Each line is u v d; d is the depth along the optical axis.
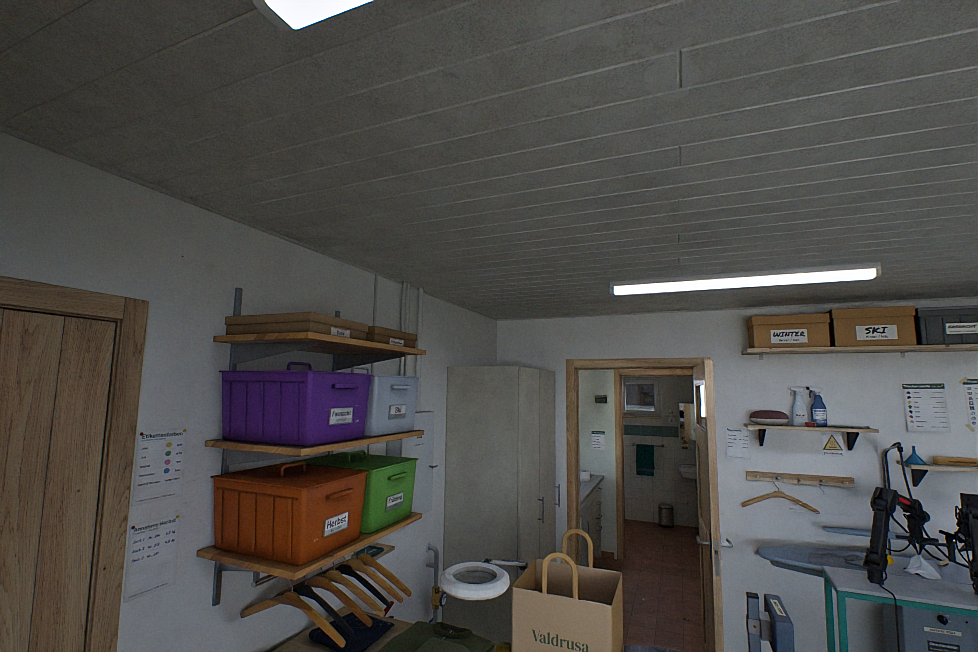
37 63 0.839
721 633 2.316
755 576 3.040
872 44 0.768
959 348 2.578
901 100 0.915
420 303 2.722
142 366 1.321
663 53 0.807
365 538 1.580
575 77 0.871
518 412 2.856
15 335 1.063
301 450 1.316
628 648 1.462
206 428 1.497
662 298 2.970
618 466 5.141
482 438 2.927
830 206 1.454
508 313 3.653
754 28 0.742
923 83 0.862
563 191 1.380
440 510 2.934
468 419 2.980
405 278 2.519
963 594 2.059
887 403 2.874
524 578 1.559
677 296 2.904
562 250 1.970
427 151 1.156
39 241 1.109
